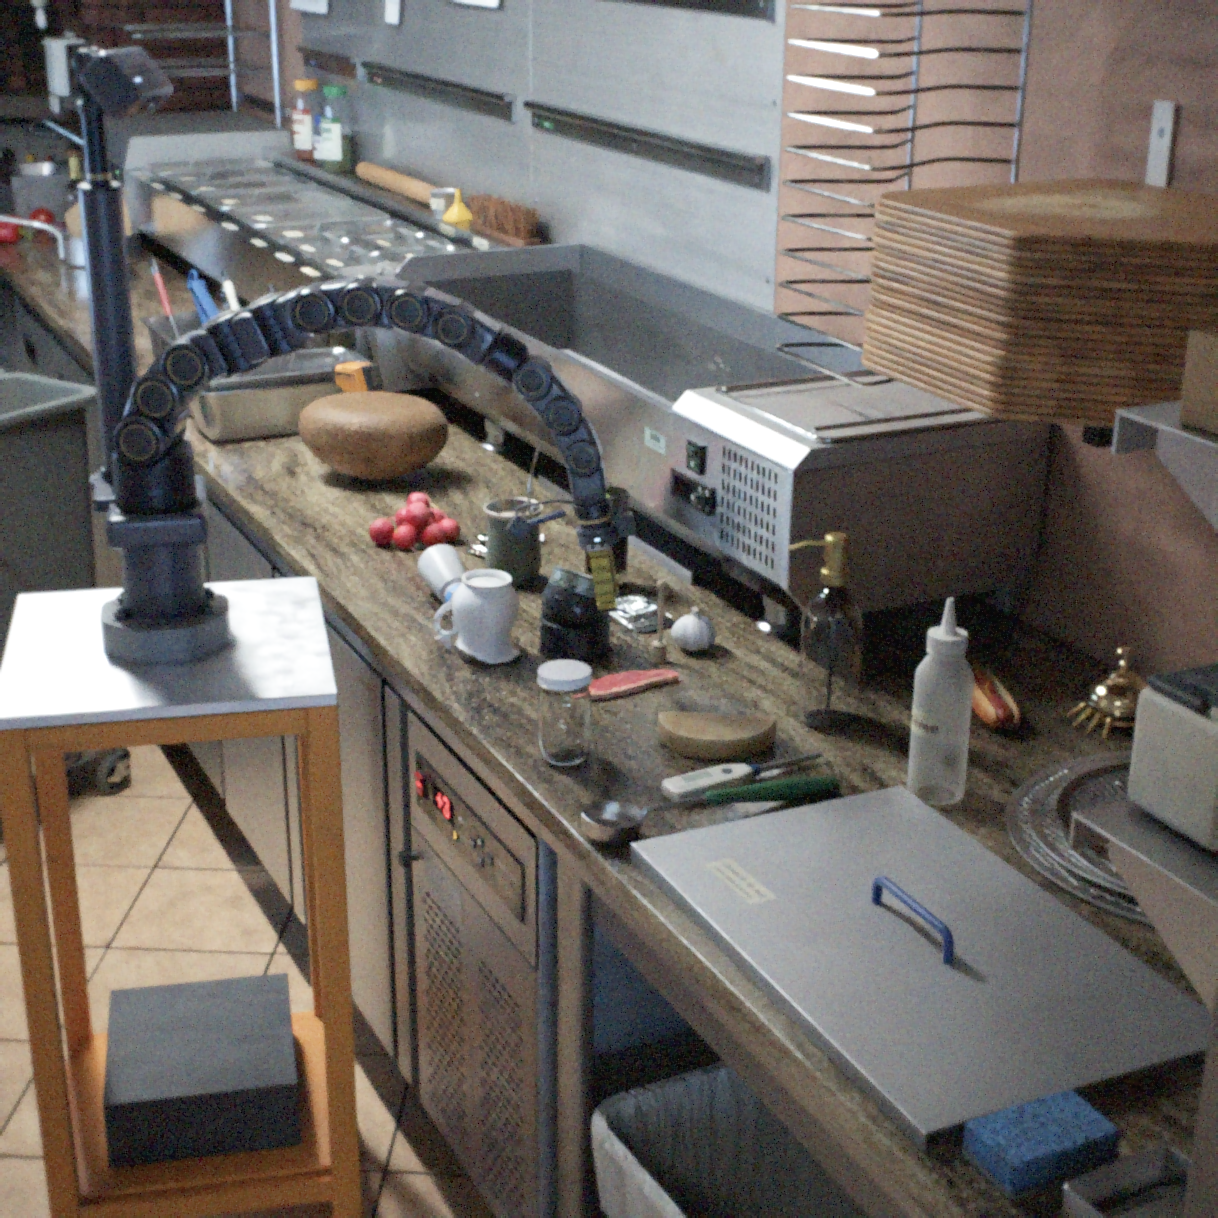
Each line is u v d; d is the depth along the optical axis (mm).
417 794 2525
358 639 2682
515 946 2287
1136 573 2372
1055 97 2372
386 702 2596
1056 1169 1445
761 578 2450
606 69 3462
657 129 3316
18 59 6329
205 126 5265
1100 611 2446
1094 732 2246
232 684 2280
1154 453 2309
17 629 2441
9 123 6344
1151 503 2328
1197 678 1276
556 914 2215
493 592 2392
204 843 3824
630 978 2297
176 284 4703
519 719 2265
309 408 3128
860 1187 1676
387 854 2716
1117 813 1322
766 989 1703
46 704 2219
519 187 3896
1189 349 1166
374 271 3684
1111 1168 1411
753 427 2411
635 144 3384
